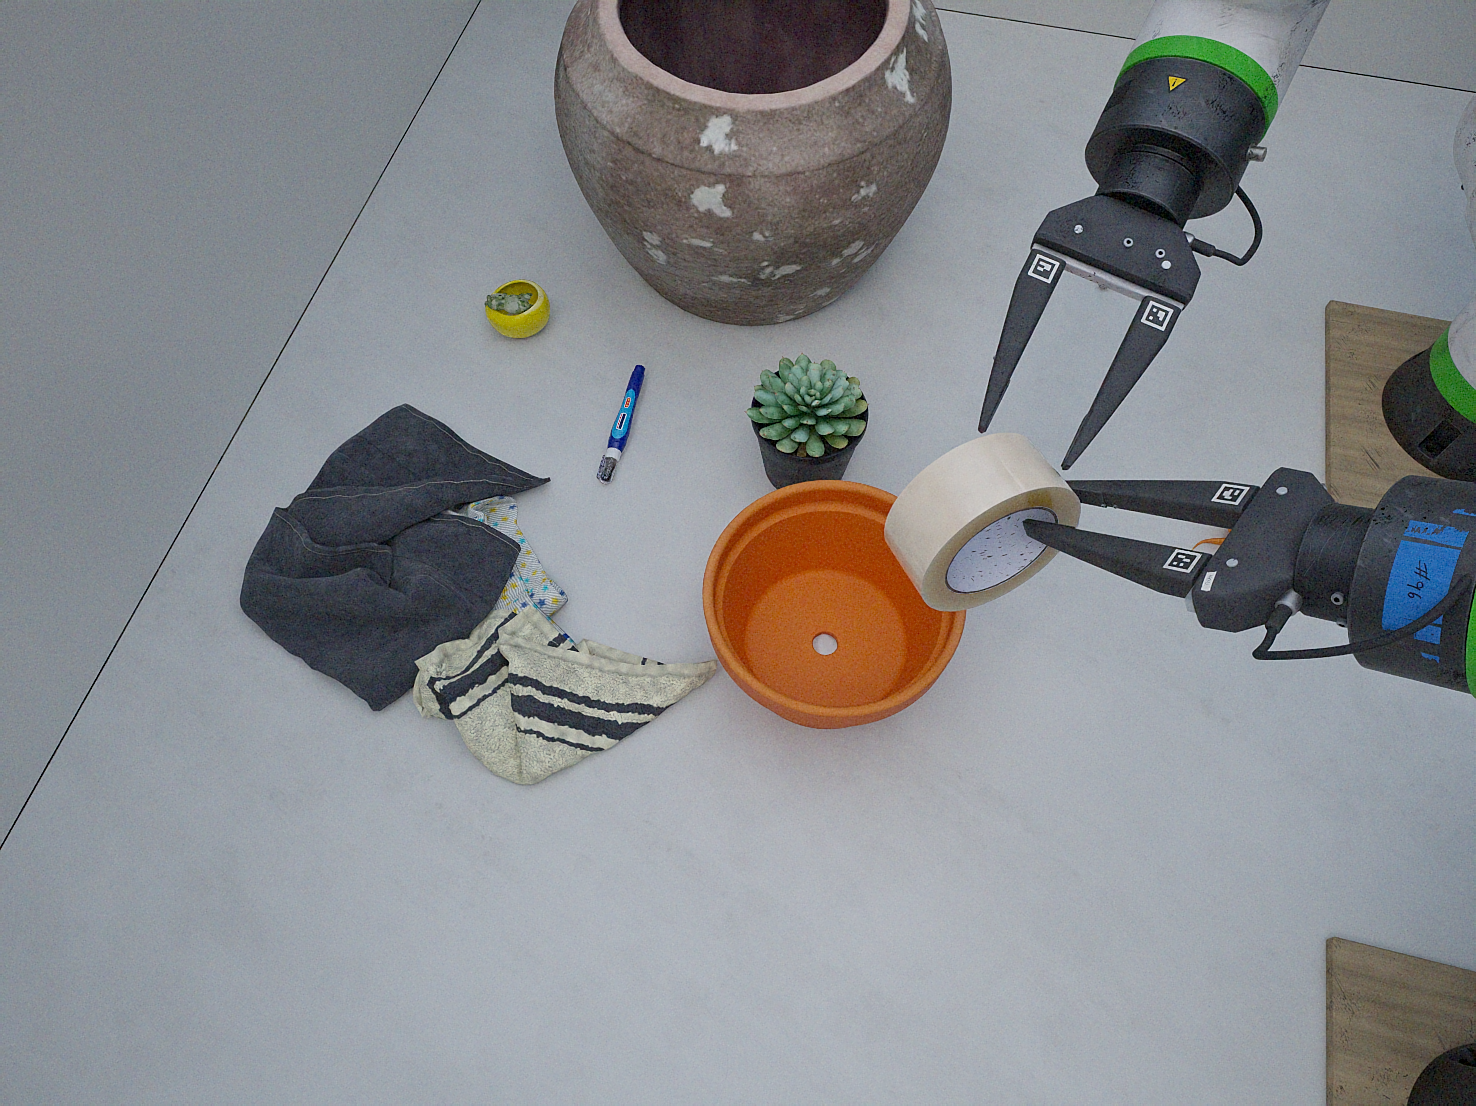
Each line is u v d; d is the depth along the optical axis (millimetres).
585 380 1105
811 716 825
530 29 1363
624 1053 811
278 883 871
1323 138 1264
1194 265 695
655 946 847
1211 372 1105
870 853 880
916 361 1114
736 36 1163
